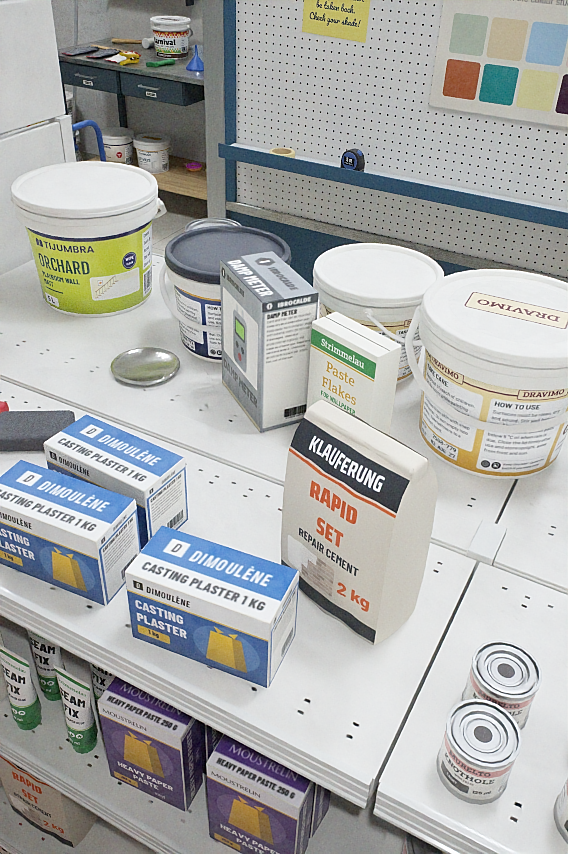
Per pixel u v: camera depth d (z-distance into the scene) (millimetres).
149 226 1297
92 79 4529
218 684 734
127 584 728
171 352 1211
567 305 972
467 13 2073
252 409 1064
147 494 819
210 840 953
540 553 885
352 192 2502
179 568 725
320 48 2315
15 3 1317
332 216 2582
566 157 2140
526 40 2038
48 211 1185
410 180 2349
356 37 2247
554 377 882
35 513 779
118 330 1281
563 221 2119
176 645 752
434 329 924
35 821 1272
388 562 699
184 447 1031
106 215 1195
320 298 1119
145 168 4947
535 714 720
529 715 719
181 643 747
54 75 1441
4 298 1359
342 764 671
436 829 645
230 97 2529
